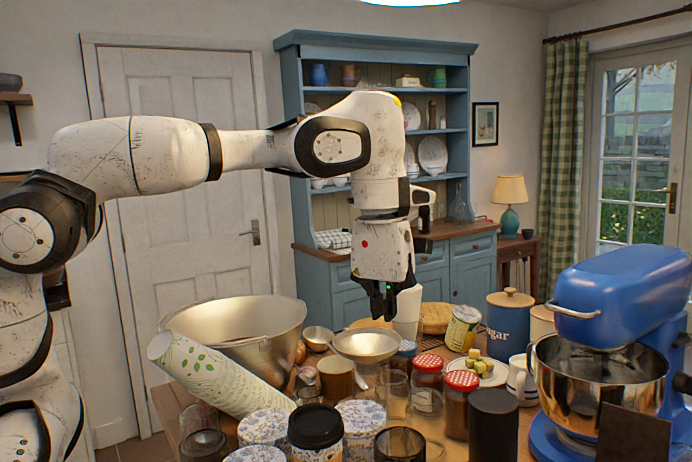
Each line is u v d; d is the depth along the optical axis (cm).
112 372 244.0
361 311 265.9
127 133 61.5
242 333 122.2
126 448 244.1
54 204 56.7
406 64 311.8
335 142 67.8
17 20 204.1
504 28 356.5
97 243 232.3
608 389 71.8
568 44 353.8
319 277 263.4
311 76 261.9
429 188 337.0
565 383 75.5
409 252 75.9
